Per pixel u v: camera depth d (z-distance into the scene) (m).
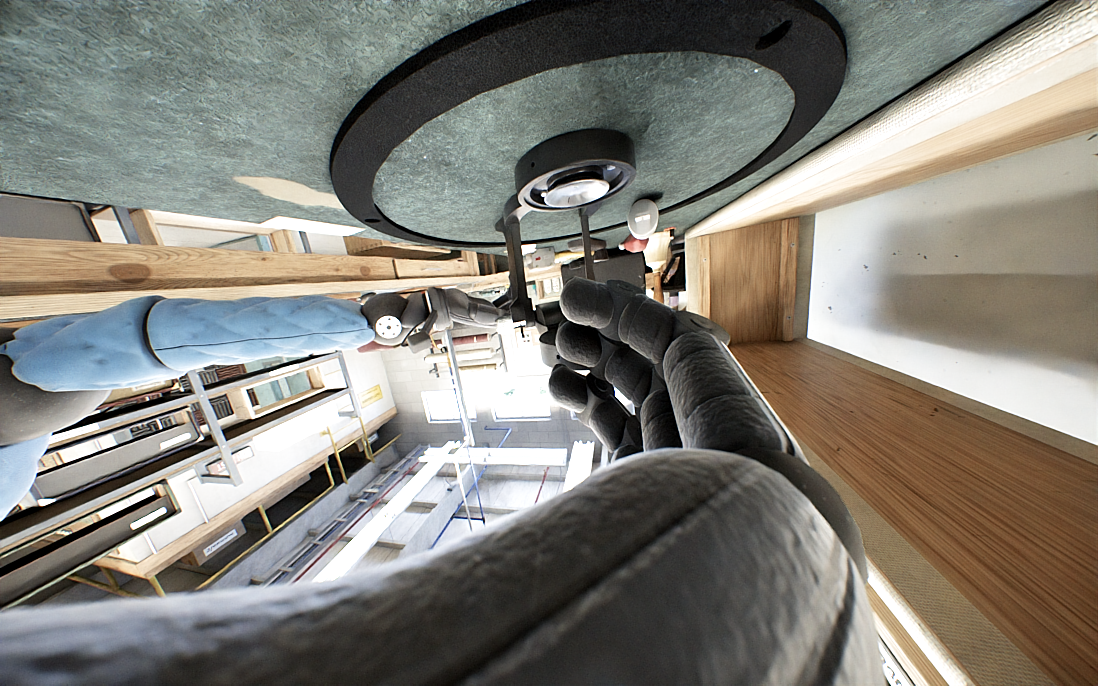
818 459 0.223
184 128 0.069
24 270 0.500
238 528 3.227
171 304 0.253
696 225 0.443
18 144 0.065
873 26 0.075
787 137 0.137
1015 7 0.078
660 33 0.062
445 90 0.067
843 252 0.468
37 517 1.404
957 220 0.310
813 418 0.275
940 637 0.119
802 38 0.071
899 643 0.238
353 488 4.416
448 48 0.057
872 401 0.285
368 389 4.553
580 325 0.098
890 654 0.247
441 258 4.085
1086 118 0.146
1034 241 0.254
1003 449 0.203
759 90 0.097
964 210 0.303
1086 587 0.126
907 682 0.232
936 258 0.333
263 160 0.087
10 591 1.244
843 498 0.187
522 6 0.053
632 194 0.205
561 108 0.087
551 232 0.303
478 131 0.092
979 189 0.289
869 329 0.430
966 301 0.307
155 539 2.434
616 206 0.234
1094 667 0.104
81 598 3.228
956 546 0.150
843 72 0.089
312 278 0.971
